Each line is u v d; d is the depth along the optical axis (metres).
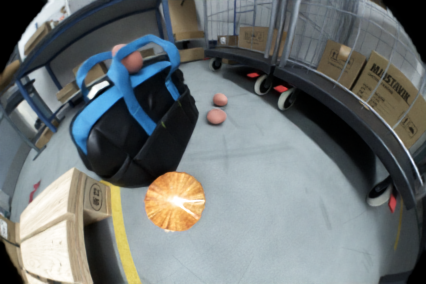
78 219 0.122
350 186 0.250
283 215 0.235
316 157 0.326
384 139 0.122
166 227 0.204
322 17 0.274
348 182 0.260
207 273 0.171
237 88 0.617
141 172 0.213
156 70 0.234
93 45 0.594
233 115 0.452
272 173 0.301
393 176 0.092
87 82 0.684
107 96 0.141
